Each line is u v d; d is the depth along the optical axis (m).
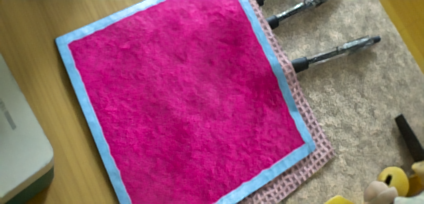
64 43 0.475
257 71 0.495
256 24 0.508
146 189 0.447
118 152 0.452
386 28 0.563
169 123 0.467
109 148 0.452
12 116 0.397
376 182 0.361
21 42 0.469
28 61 0.465
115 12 0.500
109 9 0.500
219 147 0.470
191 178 0.456
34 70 0.463
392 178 0.362
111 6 0.501
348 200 0.478
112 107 0.464
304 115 0.503
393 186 0.358
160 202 0.446
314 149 0.492
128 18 0.496
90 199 0.438
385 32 0.561
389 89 0.539
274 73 0.496
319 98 0.516
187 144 0.463
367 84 0.535
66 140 0.450
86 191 0.440
